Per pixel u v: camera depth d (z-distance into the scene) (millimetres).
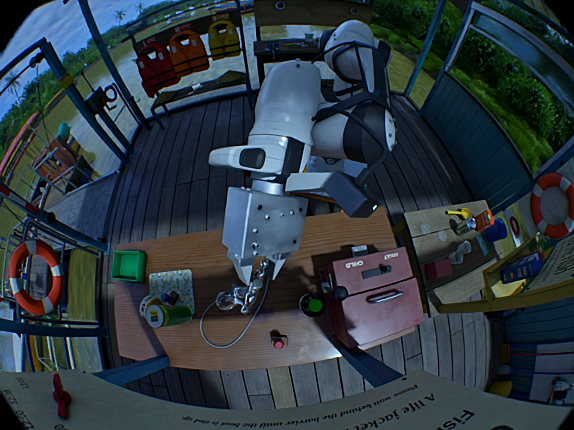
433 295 647
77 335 740
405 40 5285
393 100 2470
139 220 1611
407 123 2232
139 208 1665
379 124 208
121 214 1636
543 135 1978
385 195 1736
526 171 858
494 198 1381
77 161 2020
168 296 532
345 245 673
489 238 721
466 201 1749
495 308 330
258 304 593
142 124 2219
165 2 48450
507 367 780
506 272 355
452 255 659
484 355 1031
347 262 500
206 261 644
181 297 588
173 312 461
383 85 223
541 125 1787
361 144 226
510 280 334
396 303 443
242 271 250
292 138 208
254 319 573
